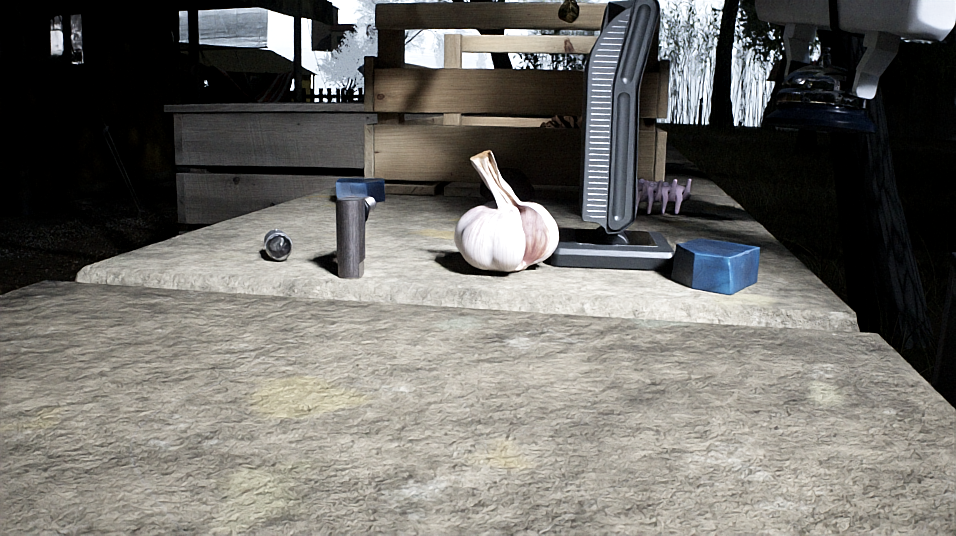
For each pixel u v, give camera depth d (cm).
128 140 721.1
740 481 20.8
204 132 208.9
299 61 1055.9
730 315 39.0
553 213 69.9
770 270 47.7
